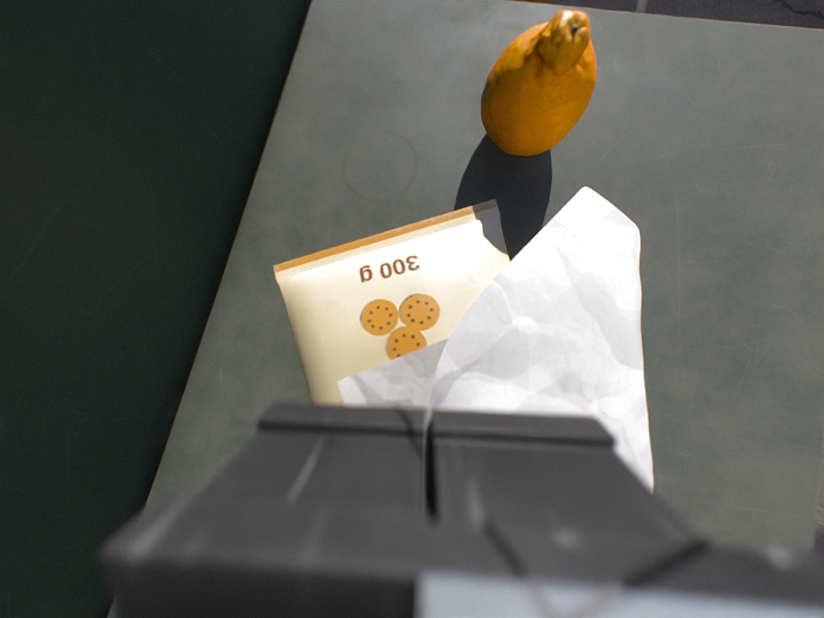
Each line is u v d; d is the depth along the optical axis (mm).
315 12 252
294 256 226
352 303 173
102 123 143
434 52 235
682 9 1193
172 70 167
